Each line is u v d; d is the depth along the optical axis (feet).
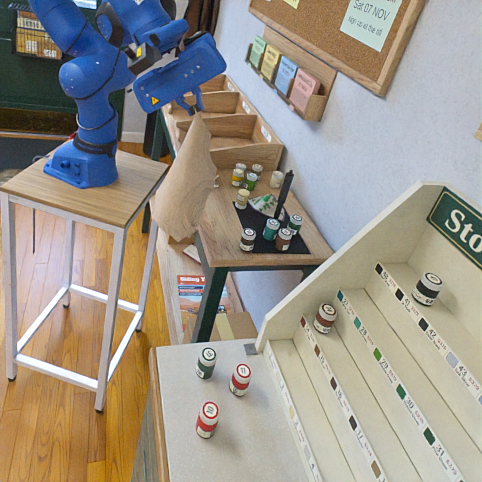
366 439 2.139
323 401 2.506
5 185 3.782
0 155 9.177
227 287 5.751
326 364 2.488
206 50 2.562
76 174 3.959
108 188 4.046
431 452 2.005
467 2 2.557
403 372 2.280
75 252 7.037
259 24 5.710
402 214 2.518
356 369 2.511
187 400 2.491
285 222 3.859
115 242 3.720
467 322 2.339
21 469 4.313
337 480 2.189
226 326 4.653
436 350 2.235
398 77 3.060
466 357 2.158
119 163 4.506
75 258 6.917
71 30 3.549
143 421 3.037
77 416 4.823
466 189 2.477
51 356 5.376
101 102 3.611
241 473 2.223
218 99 5.947
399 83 3.046
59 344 5.536
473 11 2.513
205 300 3.505
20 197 3.760
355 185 3.461
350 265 2.648
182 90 2.678
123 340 5.271
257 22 5.786
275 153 4.629
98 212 3.688
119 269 3.858
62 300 5.976
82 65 3.380
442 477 1.945
